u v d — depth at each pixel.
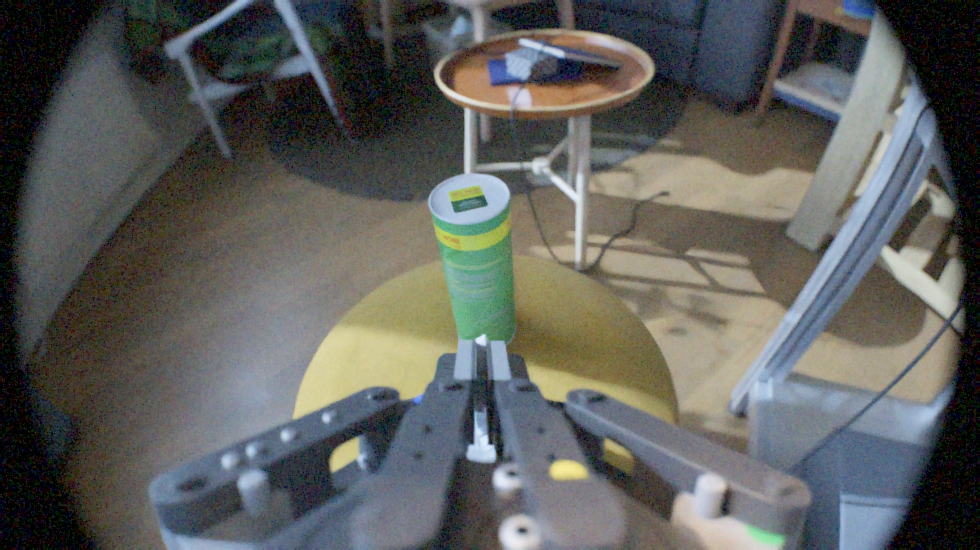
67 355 1.008
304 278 1.134
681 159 1.383
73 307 1.140
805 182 1.256
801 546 0.488
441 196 0.341
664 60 1.699
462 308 0.396
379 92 1.737
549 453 0.077
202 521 0.067
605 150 1.447
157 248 1.296
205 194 1.496
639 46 1.762
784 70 1.543
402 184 1.403
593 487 0.064
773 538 0.069
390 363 0.446
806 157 1.353
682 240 1.115
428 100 1.855
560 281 0.514
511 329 0.438
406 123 1.714
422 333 0.470
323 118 1.831
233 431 0.835
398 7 2.706
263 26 1.455
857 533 0.404
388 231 1.243
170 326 1.052
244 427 0.840
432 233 1.220
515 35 1.017
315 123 1.803
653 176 1.326
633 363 0.428
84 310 1.126
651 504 0.089
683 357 0.873
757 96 1.691
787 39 1.263
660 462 0.087
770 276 1.003
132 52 1.265
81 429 0.848
